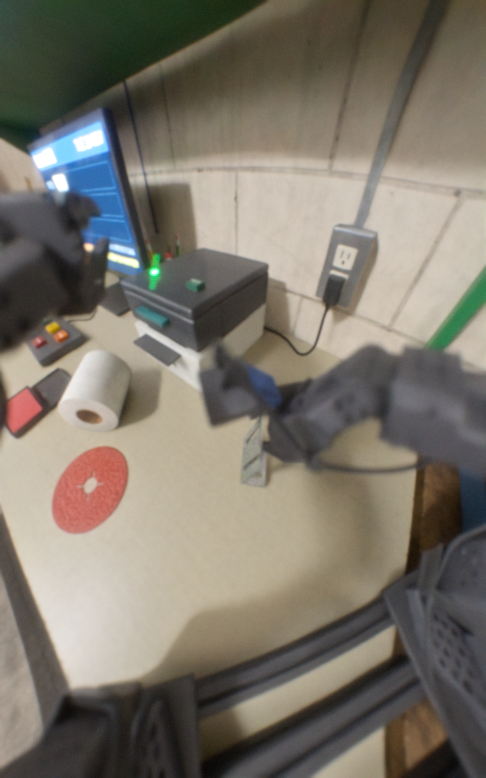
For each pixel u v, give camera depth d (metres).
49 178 0.459
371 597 0.198
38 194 0.079
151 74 0.322
